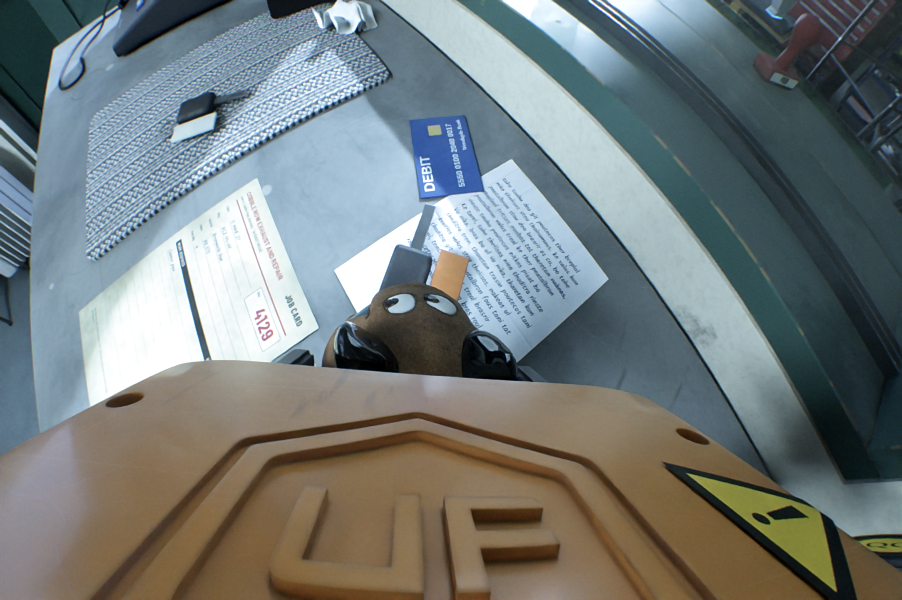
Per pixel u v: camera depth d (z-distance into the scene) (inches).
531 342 9.46
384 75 12.67
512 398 2.04
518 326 9.59
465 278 9.98
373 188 10.91
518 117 12.72
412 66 13.15
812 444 7.06
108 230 9.97
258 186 10.80
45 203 10.55
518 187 11.16
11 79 36.55
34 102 42.05
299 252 10.06
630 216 10.43
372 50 13.50
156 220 10.32
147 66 13.55
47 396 8.00
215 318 9.24
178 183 10.68
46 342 8.59
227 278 9.67
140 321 9.06
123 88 13.00
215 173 11.02
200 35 14.31
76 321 8.92
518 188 11.15
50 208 10.46
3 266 42.96
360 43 13.46
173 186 10.64
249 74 12.72
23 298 47.03
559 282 10.10
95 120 12.04
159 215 10.39
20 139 40.44
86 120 12.28
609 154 9.94
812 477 7.31
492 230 10.55
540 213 10.87
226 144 11.30
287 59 13.05
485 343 4.24
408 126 11.91
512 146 11.82
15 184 41.43
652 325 9.85
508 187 11.14
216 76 12.75
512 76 11.74
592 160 10.69
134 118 11.96
